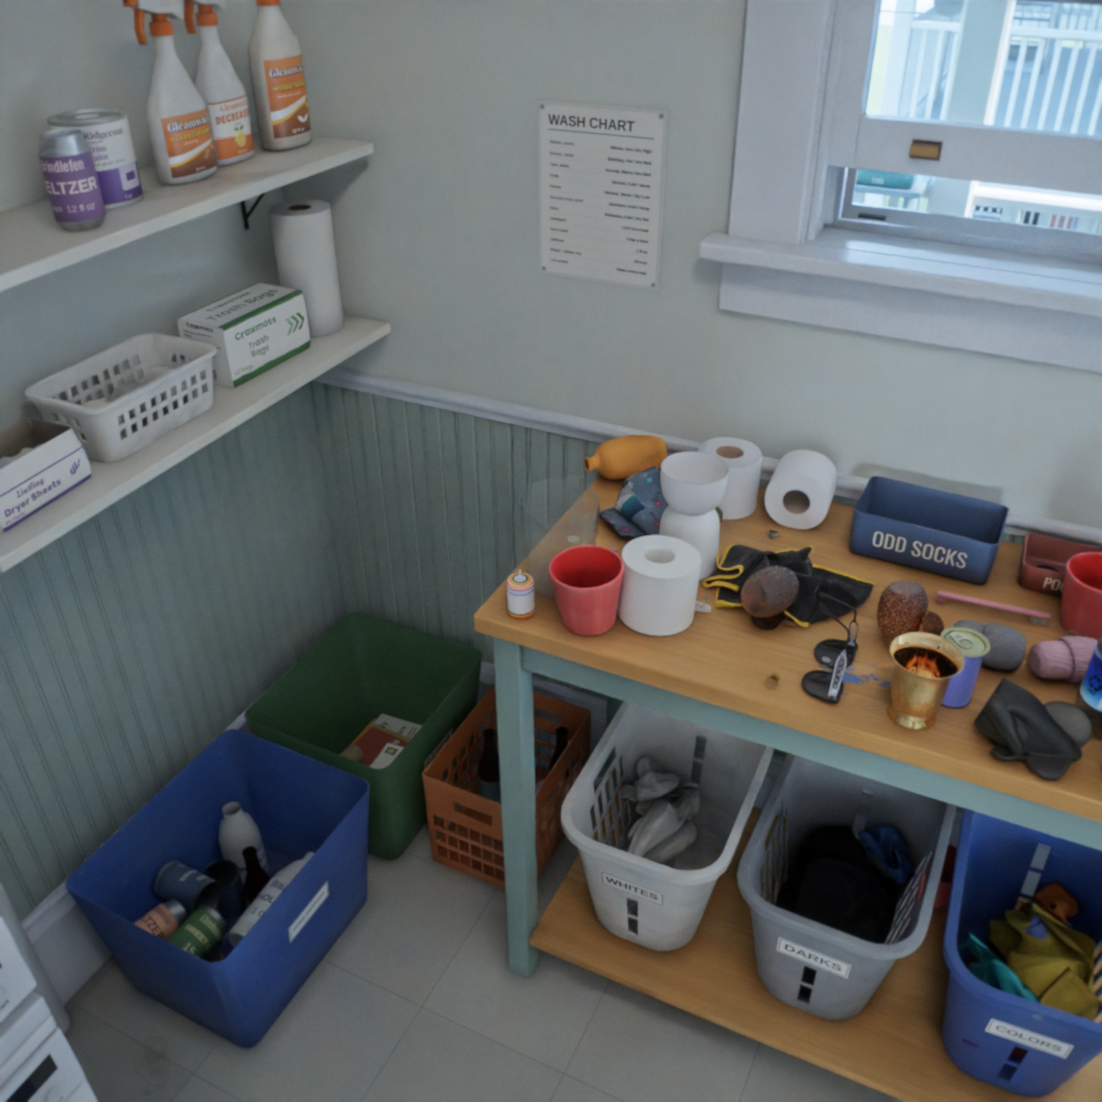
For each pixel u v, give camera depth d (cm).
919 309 152.3
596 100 159.7
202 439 158.0
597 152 163.7
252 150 168.1
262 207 192.5
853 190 163.2
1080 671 131.2
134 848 191.8
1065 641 133.6
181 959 169.3
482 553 221.9
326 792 205.4
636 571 139.4
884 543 156.9
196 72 169.7
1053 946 171.8
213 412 164.7
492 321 190.1
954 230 159.4
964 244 159.3
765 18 141.0
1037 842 180.1
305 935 190.2
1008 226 155.5
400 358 204.6
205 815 208.4
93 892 184.1
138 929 170.3
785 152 149.2
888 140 147.9
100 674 183.5
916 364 158.5
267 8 162.2
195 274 181.3
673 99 154.3
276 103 167.9
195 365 157.6
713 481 153.5
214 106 158.1
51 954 186.5
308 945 192.9
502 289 185.5
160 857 198.5
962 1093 164.6
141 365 167.6
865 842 183.3
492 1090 179.2
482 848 224.5
